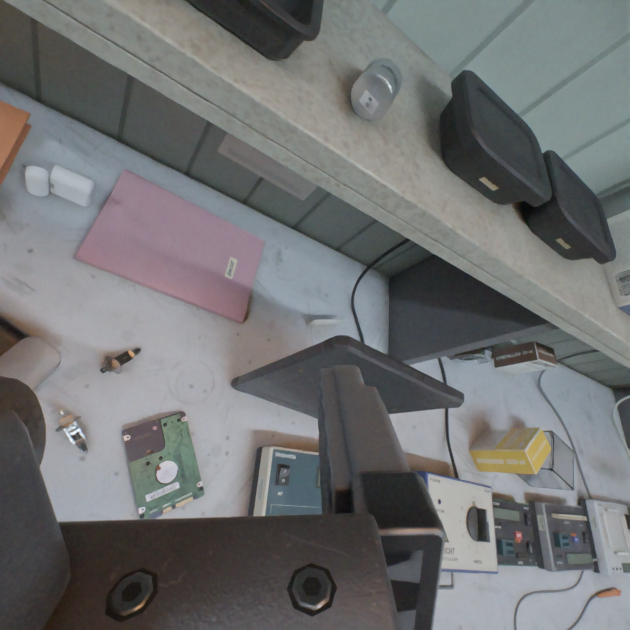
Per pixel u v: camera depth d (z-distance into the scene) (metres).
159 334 0.452
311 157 0.232
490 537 0.571
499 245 0.313
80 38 0.182
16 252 0.395
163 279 0.466
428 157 0.291
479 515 0.558
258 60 0.211
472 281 0.558
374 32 0.308
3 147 0.400
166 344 0.453
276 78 0.215
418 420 0.657
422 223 0.276
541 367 0.824
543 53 0.352
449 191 0.293
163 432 0.412
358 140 0.243
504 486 0.734
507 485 0.741
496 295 0.515
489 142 0.270
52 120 0.461
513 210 0.355
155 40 0.178
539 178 0.315
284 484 0.429
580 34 0.334
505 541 0.624
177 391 0.442
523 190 0.297
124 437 0.388
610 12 0.317
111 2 0.166
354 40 0.284
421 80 0.331
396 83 0.245
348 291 0.662
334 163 0.234
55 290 0.404
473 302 0.544
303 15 0.216
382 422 0.070
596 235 0.352
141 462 0.391
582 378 1.106
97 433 0.384
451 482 0.561
